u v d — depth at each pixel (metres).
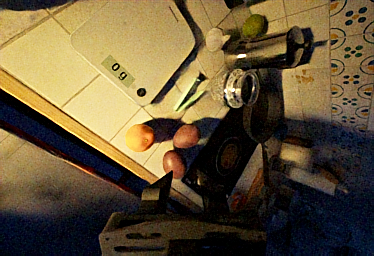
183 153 0.448
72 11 0.252
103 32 0.267
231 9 0.476
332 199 1.188
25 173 0.234
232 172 0.614
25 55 0.228
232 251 0.144
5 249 0.234
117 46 0.284
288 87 0.668
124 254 0.146
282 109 0.786
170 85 0.386
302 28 0.479
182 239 0.140
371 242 1.360
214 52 0.460
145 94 0.331
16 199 0.233
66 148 0.752
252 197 0.728
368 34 0.405
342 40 0.445
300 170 0.965
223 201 0.172
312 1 0.420
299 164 0.814
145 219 0.154
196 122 0.460
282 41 0.357
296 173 0.970
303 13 0.450
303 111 0.718
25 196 0.238
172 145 0.419
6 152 0.219
